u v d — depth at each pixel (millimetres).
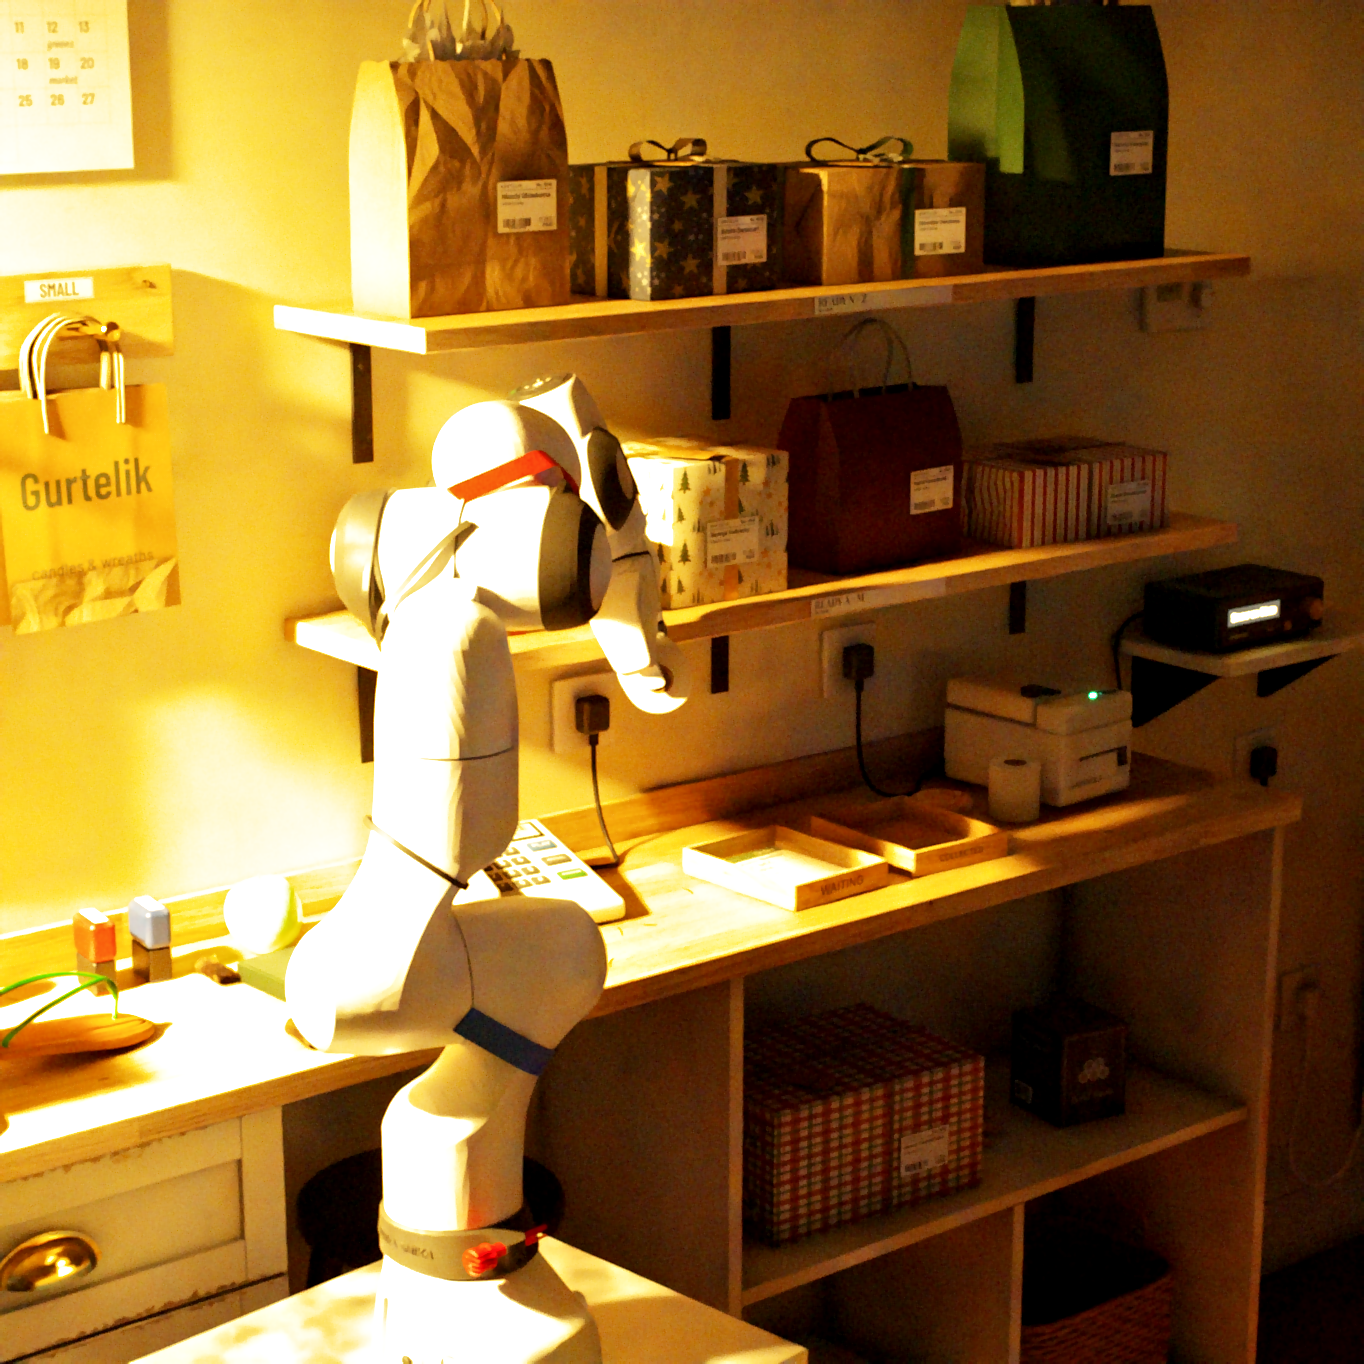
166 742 2821
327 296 2843
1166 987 3569
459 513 2160
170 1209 2501
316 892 2953
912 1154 3176
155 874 2842
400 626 2111
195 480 2787
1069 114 3166
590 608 2170
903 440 3117
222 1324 2550
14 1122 2413
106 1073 2522
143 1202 2482
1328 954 4120
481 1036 2171
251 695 2874
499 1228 2212
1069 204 3195
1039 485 3224
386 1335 2233
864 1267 3472
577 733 3137
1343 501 3944
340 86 2807
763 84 3148
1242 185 3687
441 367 2946
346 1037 2141
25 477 2617
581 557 2147
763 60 3142
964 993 3602
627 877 3077
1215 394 3730
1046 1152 3348
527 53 2941
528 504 2170
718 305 2815
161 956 2748
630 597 2651
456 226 2690
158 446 2699
